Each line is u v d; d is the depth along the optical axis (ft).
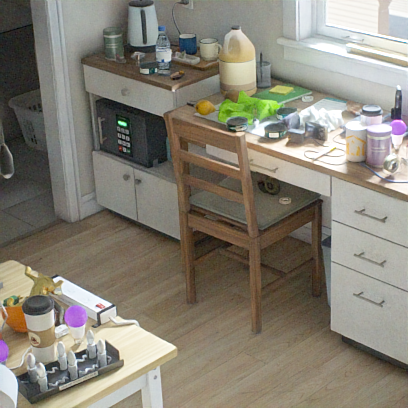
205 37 16.200
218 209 13.712
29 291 10.216
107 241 16.399
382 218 11.999
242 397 12.600
